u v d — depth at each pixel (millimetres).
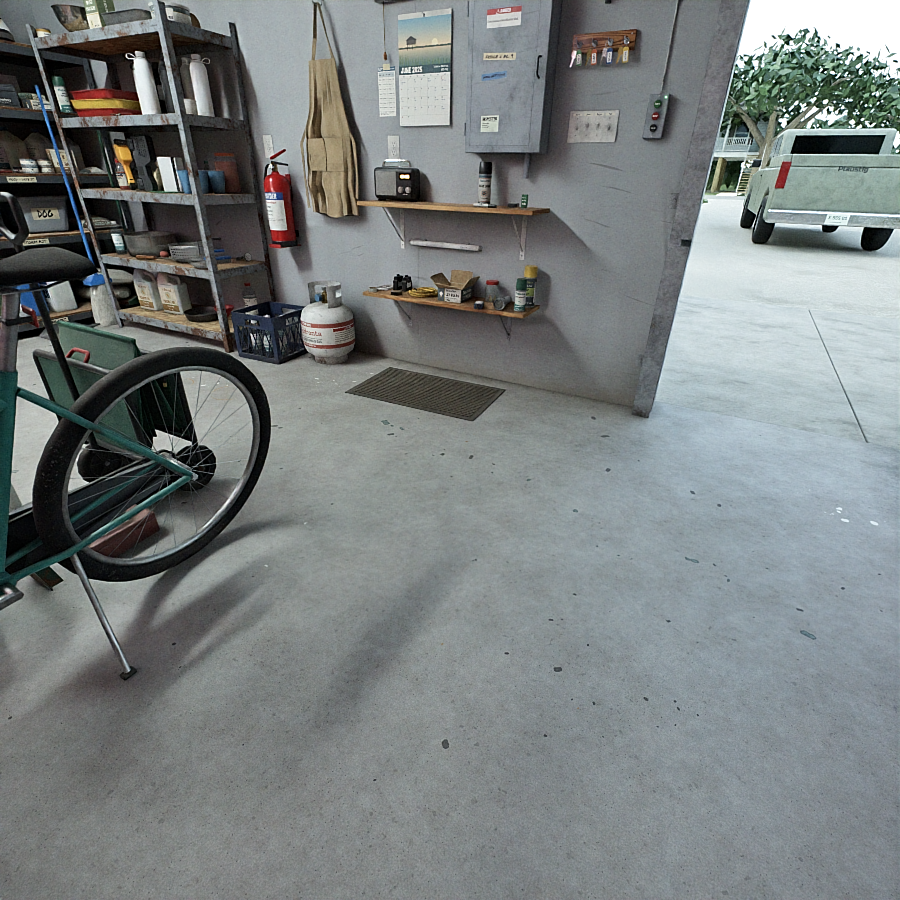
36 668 1167
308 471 1953
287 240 2983
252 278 3431
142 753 1003
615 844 883
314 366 2995
